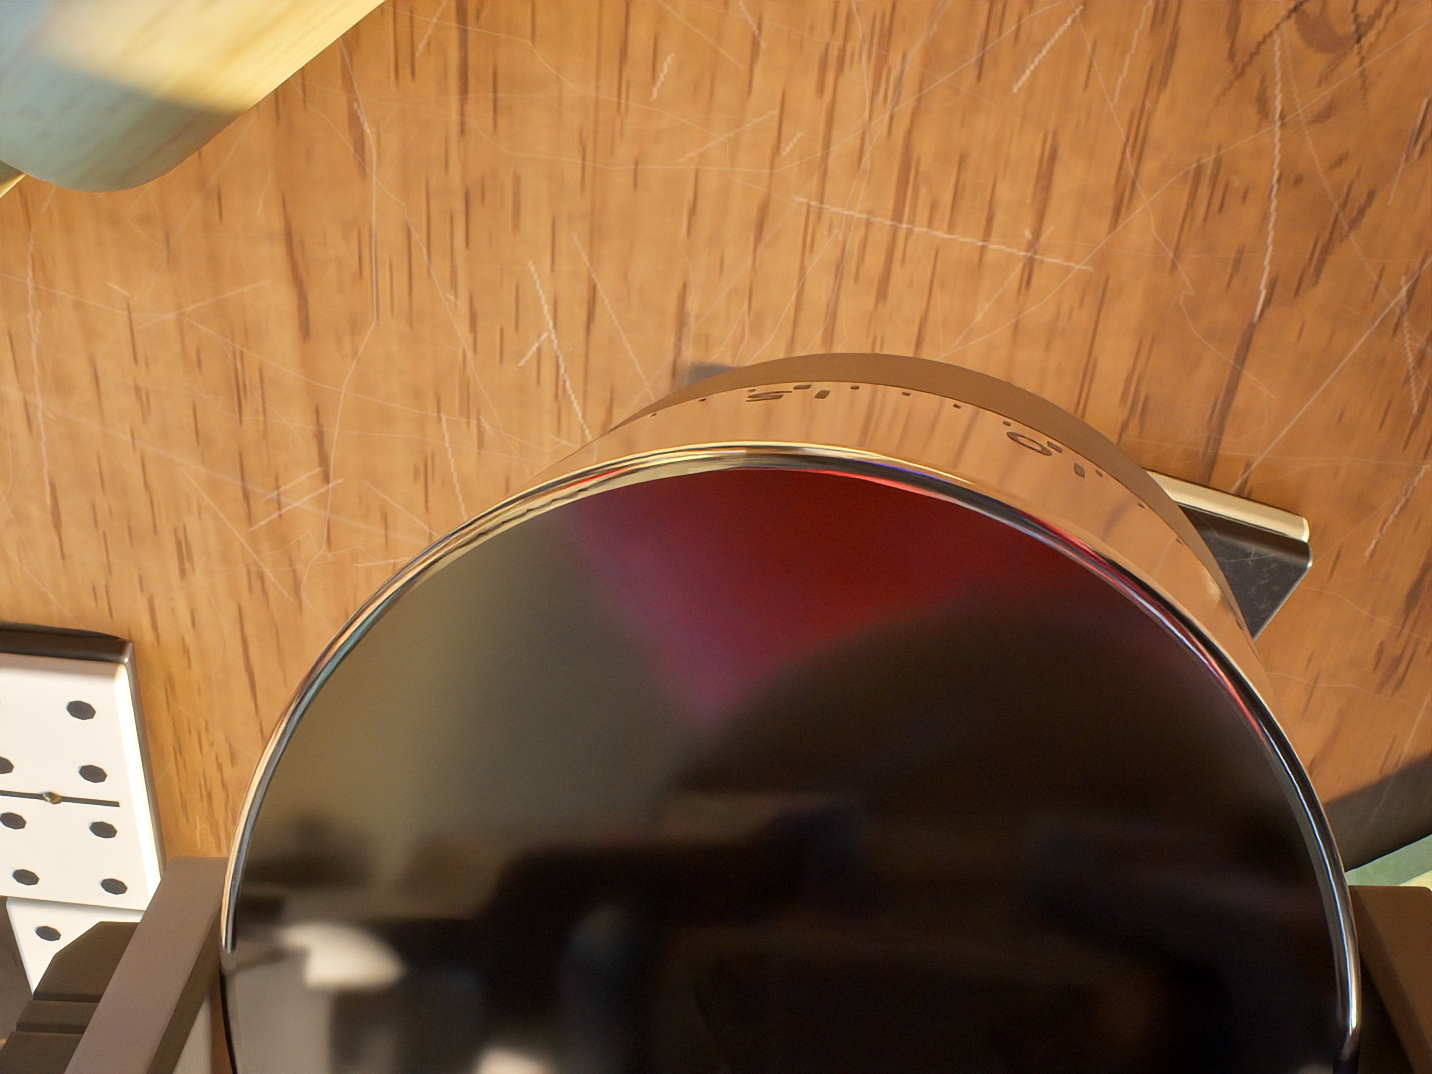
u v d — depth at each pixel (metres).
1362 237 0.227
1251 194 0.225
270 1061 0.153
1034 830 0.136
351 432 0.267
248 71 0.194
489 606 0.143
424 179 0.239
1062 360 0.244
